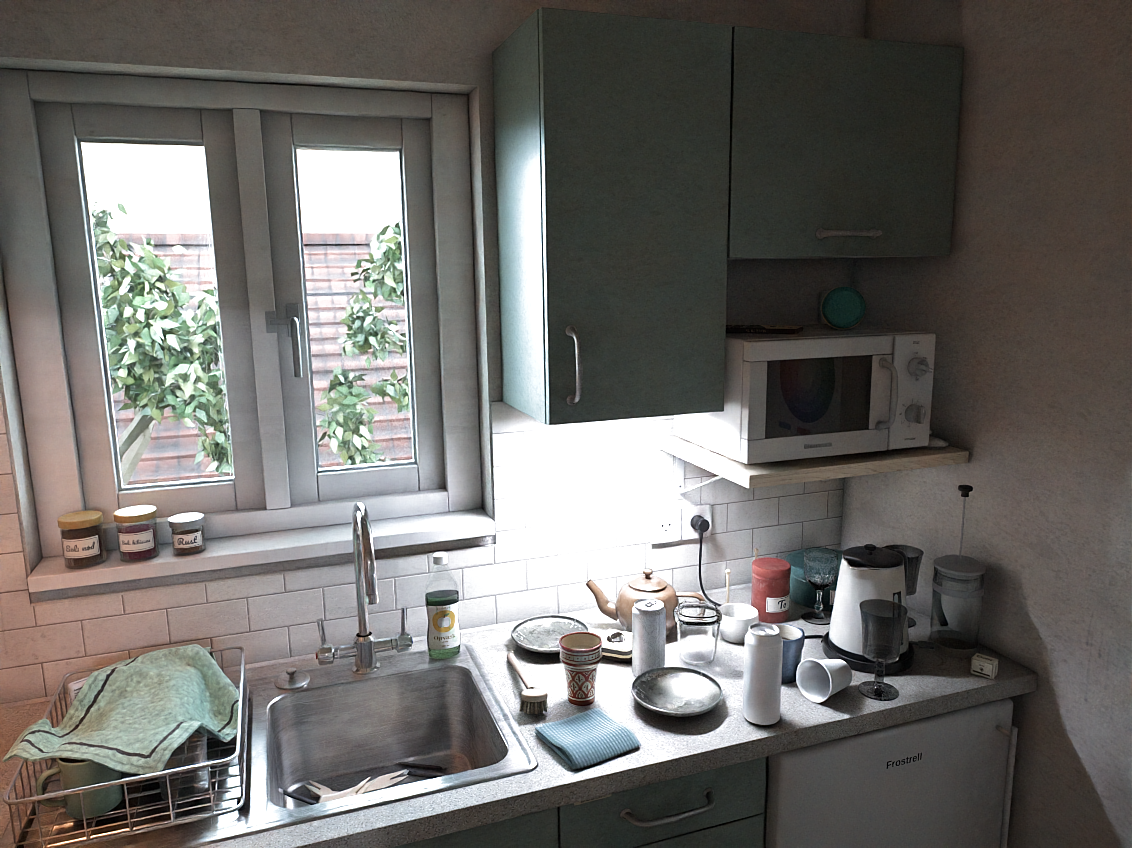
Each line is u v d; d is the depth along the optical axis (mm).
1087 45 1449
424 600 1825
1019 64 1579
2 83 1486
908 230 1716
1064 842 1616
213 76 1574
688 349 1589
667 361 1578
